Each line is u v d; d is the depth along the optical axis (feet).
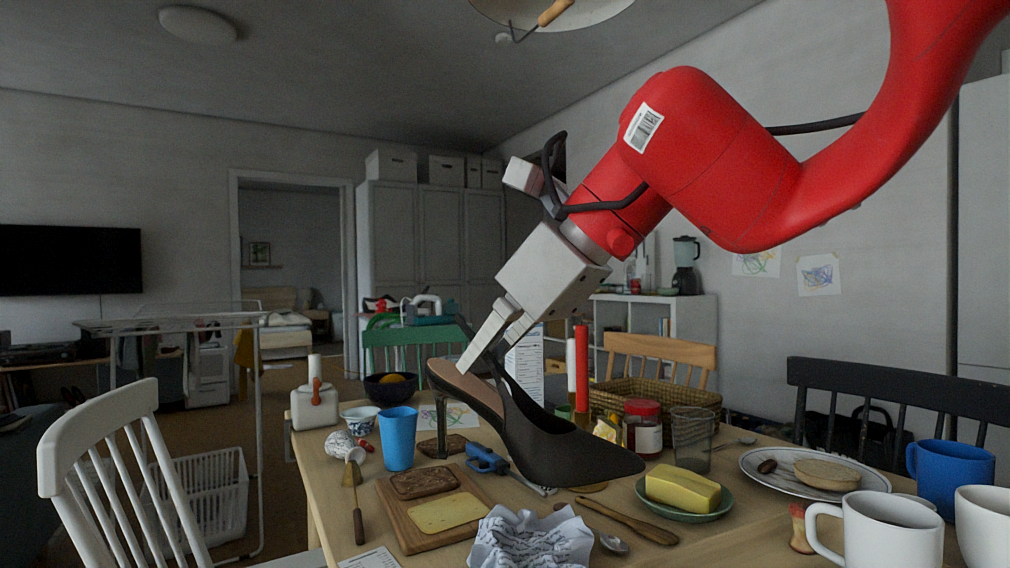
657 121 0.927
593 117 12.808
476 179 16.631
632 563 1.643
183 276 13.768
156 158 13.411
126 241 12.904
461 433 3.325
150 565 5.814
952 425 6.632
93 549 2.021
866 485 2.364
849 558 1.575
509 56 10.567
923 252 6.663
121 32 9.292
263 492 7.760
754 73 8.779
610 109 12.213
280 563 3.372
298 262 26.558
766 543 1.881
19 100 11.961
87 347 11.906
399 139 16.787
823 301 7.832
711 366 4.115
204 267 14.031
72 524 1.976
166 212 13.544
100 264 12.628
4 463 4.607
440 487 2.312
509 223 17.301
